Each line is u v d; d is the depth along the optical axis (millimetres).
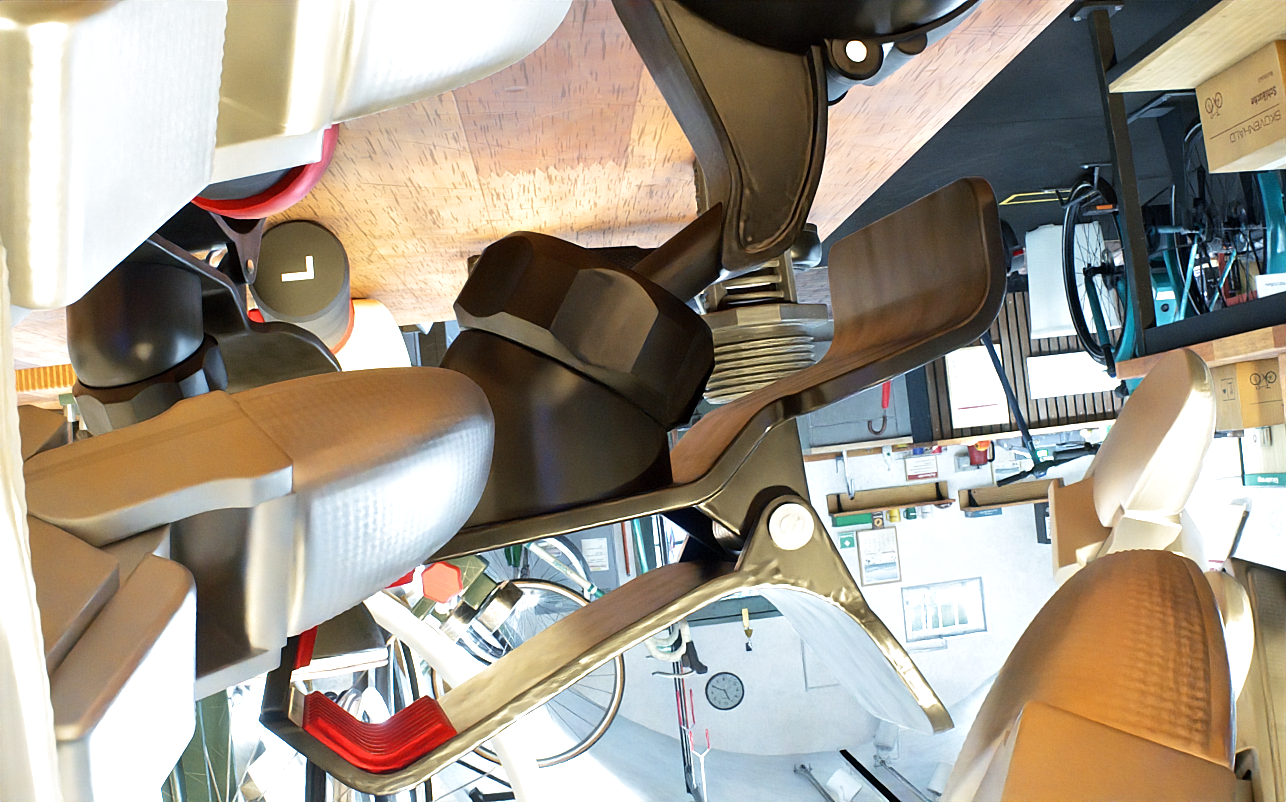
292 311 451
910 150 456
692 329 195
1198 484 9322
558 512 186
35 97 81
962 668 10946
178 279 320
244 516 140
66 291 89
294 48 115
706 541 219
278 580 145
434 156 395
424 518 156
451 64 126
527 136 385
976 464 10687
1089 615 99
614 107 365
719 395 426
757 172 208
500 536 184
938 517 11008
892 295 218
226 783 1354
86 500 128
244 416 143
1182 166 4359
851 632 199
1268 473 8033
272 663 151
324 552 145
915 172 5175
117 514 128
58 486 129
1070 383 8819
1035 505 10960
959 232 194
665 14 204
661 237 578
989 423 8778
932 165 5072
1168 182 5892
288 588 146
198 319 326
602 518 186
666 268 205
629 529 10887
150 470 133
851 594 192
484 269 199
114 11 83
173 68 94
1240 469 8382
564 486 188
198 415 142
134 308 312
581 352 189
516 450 188
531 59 315
